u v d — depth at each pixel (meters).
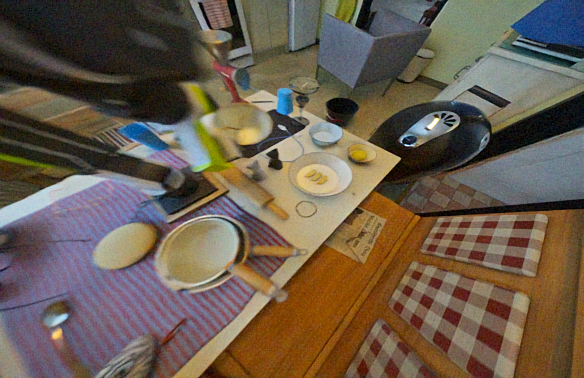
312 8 1.992
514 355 0.249
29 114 1.152
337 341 0.537
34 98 0.554
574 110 0.714
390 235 0.720
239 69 0.451
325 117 1.604
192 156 0.147
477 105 1.029
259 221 0.410
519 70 0.817
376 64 1.324
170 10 0.067
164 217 0.387
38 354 0.277
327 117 1.550
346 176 0.447
